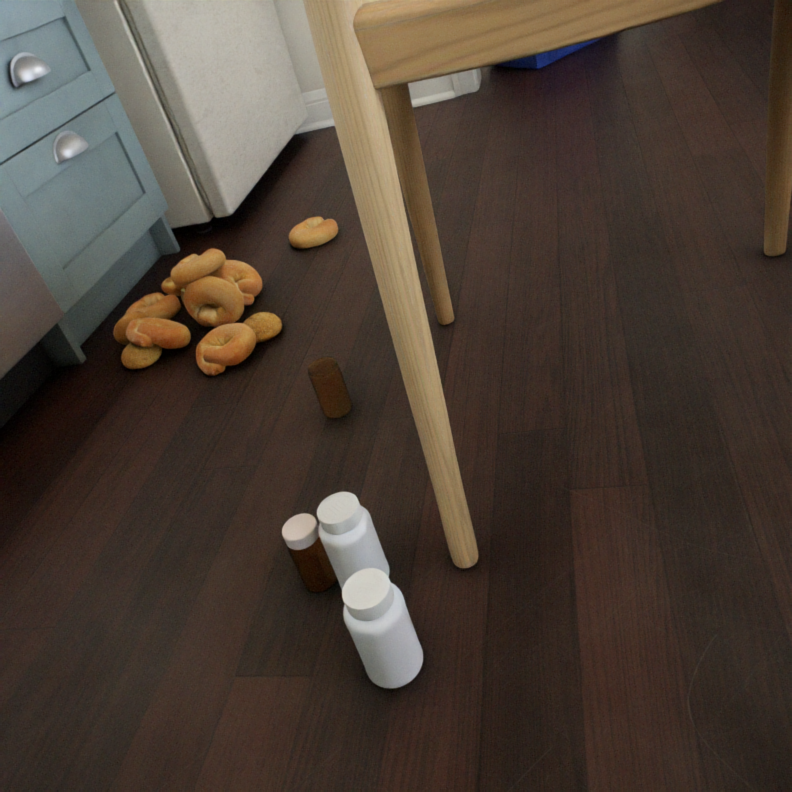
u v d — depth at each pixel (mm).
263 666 734
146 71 1589
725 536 720
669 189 1354
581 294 1143
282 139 2098
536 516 799
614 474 820
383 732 647
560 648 667
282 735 670
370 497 891
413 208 1062
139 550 924
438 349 1122
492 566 759
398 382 1077
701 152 1445
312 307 1350
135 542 938
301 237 1569
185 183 1721
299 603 786
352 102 555
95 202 1474
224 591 829
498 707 638
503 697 644
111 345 1433
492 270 1284
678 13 524
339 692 689
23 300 1236
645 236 1238
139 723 721
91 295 1515
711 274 1094
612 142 1608
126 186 1578
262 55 2029
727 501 753
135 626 823
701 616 660
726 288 1055
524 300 1173
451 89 2222
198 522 937
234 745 675
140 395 1244
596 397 935
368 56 546
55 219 1360
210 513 946
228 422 1108
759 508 737
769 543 703
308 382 1142
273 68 2094
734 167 1355
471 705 646
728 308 1016
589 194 1428
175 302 1469
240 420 1104
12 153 1271
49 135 1362
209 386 1210
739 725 581
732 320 992
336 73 548
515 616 705
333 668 711
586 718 612
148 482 1036
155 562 898
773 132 992
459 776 601
